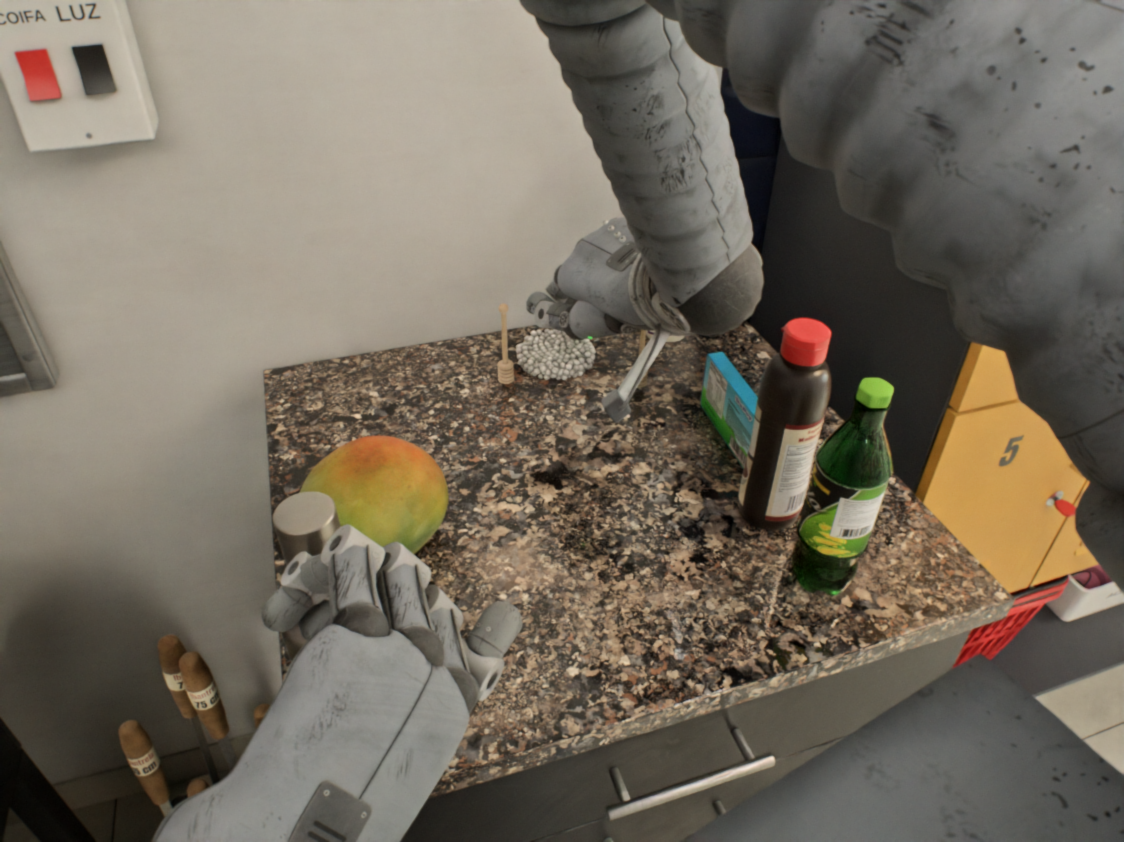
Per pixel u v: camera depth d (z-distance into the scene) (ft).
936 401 3.002
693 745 2.539
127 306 3.177
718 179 1.629
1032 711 0.561
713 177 1.623
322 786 1.203
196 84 2.793
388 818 1.283
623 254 2.530
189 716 3.077
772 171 3.746
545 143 3.335
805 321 2.364
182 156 2.918
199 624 4.307
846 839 0.491
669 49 1.334
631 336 3.685
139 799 4.924
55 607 3.935
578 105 1.494
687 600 2.477
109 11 2.410
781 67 0.701
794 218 3.669
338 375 3.420
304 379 3.395
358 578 1.424
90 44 2.437
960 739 0.545
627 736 2.202
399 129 3.113
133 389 3.394
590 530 2.711
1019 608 4.641
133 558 3.912
